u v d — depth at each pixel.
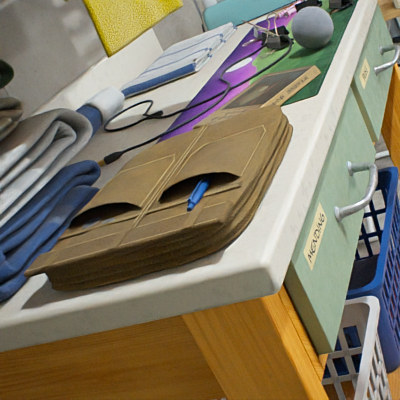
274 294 0.711
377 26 1.516
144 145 1.159
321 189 0.871
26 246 0.868
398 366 1.492
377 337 1.319
